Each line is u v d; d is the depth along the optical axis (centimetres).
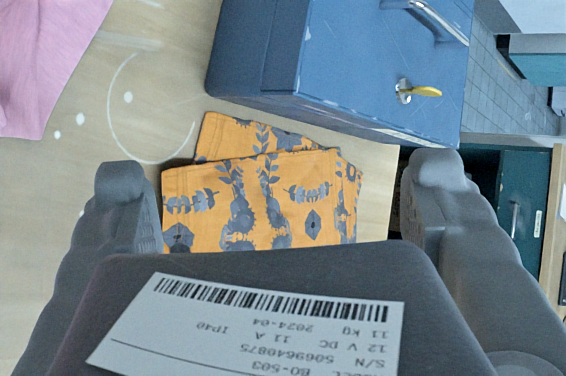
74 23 21.3
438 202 13.0
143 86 27.1
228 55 31.6
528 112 454.1
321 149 44.8
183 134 30.6
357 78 35.1
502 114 384.7
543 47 352.5
